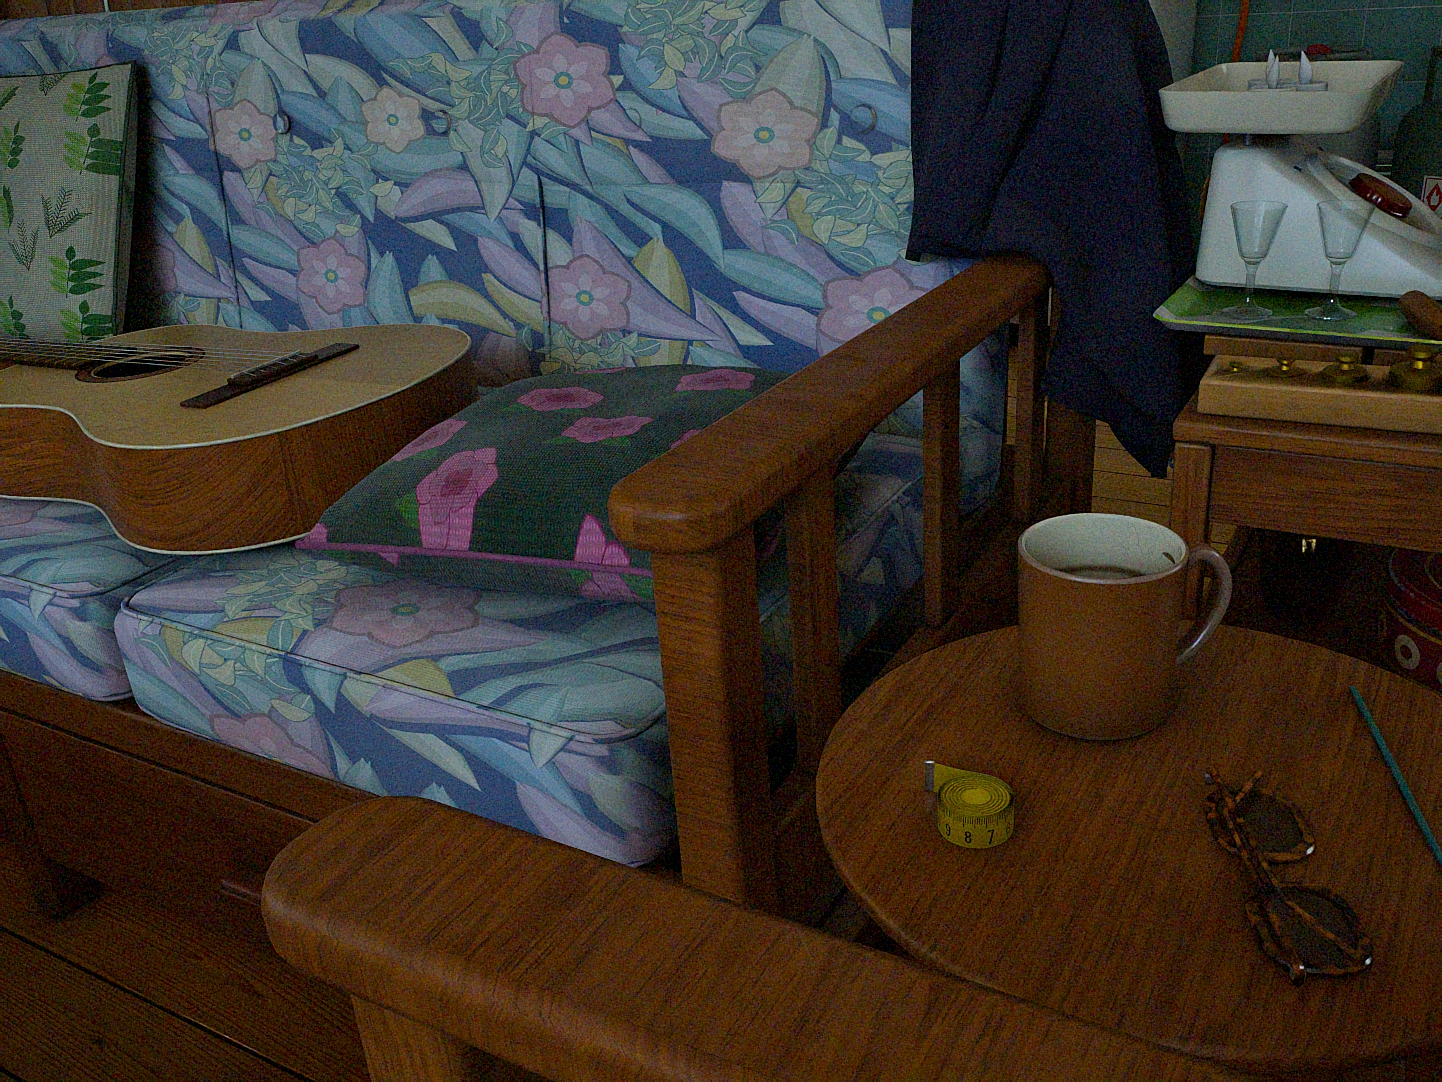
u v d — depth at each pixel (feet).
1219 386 2.950
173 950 4.059
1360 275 3.386
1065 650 1.997
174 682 3.186
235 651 3.031
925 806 1.929
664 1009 1.148
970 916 1.704
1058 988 1.576
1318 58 8.560
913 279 3.971
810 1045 1.099
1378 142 8.852
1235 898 1.701
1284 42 9.481
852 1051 1.090
